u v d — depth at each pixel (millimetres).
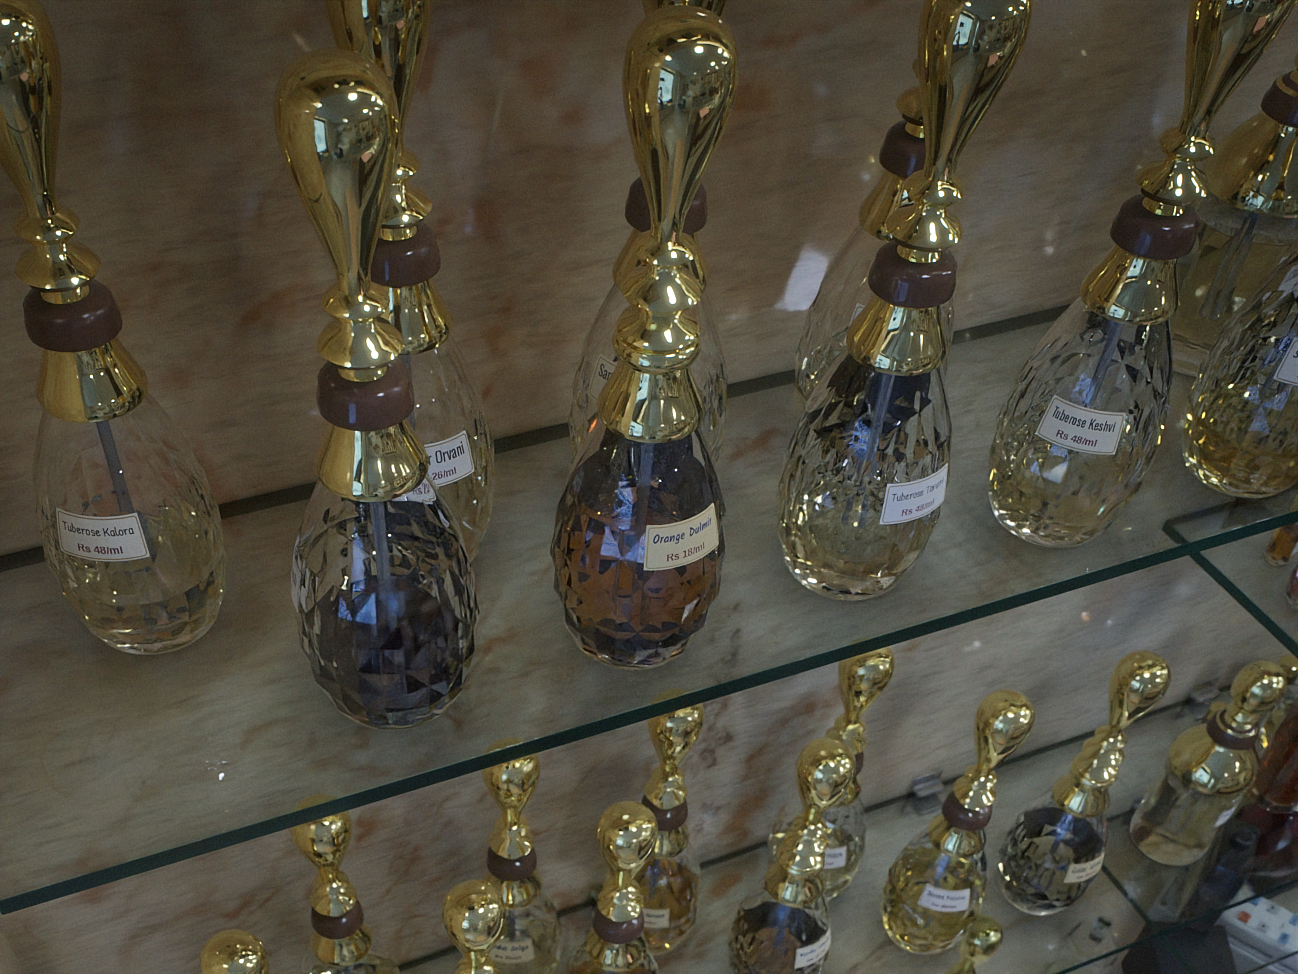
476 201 637
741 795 1114
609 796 1040
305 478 713
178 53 539
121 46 530
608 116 632
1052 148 749
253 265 616
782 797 1143
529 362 715
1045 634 1119
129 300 605
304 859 948
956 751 1203
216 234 599
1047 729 1241
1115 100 742
